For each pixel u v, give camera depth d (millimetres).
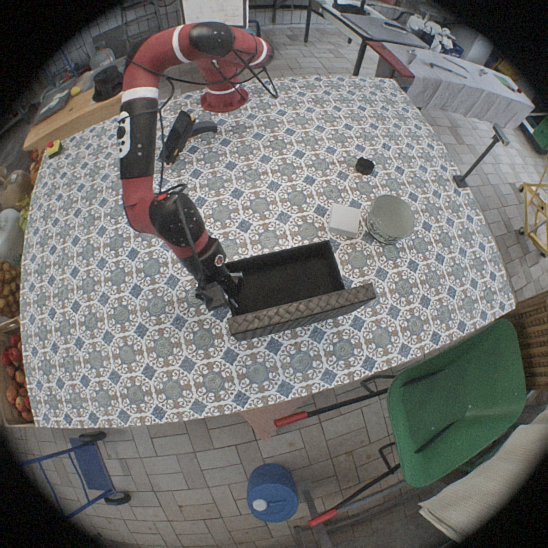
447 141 2219
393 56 1447
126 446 1389
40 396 685
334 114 1066
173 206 499
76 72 2011
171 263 848
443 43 1382
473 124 2386
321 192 942
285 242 883
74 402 699
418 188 977
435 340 815
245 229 890
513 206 2069
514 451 355
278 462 1431
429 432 1196
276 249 875
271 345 795
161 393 737
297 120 1042
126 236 868
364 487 1027
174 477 1357
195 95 1079
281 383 766
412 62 1448
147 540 1160
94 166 952
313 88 1118
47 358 730
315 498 1363
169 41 398
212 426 1477
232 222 895
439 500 363
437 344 812
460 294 864
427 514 354
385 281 863
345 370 782
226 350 785
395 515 1307
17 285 1262
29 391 683
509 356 1124
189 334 791
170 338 785
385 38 1509
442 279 876
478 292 870
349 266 871
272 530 1275
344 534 1268
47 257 832
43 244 846
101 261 839
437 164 1026
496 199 2065
